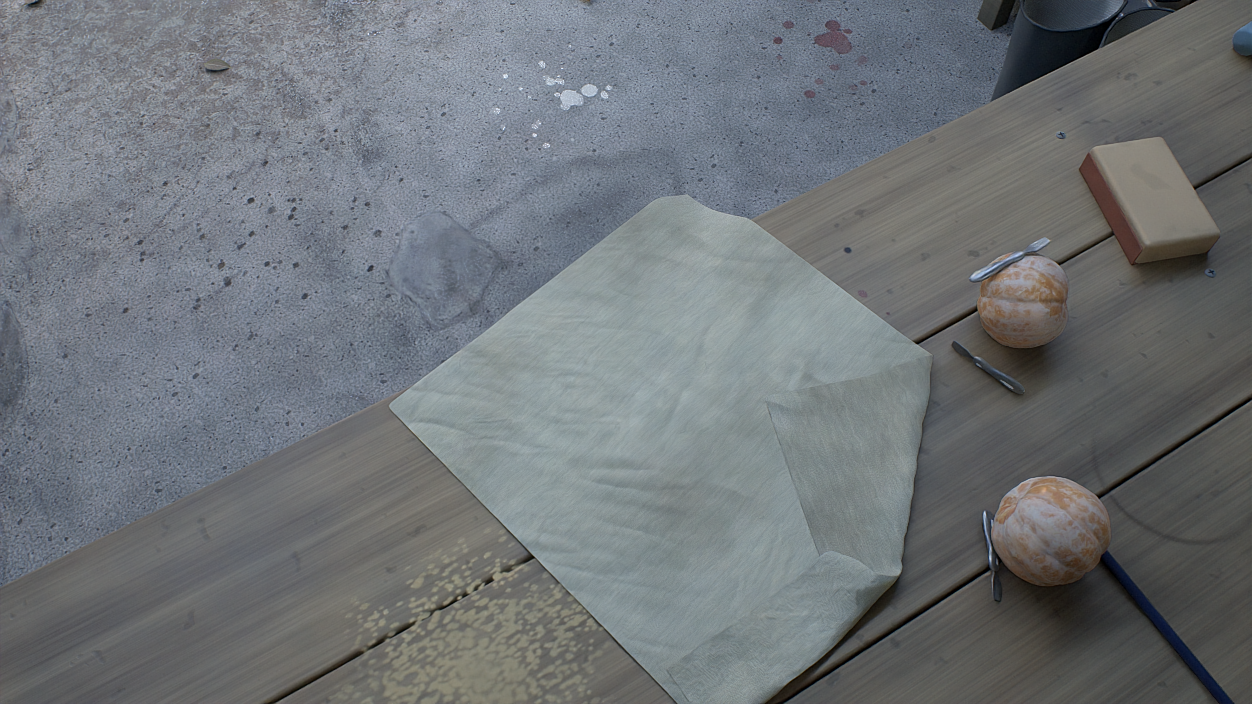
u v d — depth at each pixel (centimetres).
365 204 193.4
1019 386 72.4
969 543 67.5
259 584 65.9
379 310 181.5
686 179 197.1
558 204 193.9
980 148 85.0
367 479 69.6
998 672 63.2
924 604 65.4
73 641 63.9
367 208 193.2
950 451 70.9
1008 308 70.9
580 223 191.6
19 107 205.9
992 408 72.6
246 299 182.6
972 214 81.5
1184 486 69.6
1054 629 64.6
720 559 66.6
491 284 184.5
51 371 174.9
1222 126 86.4
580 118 205.1
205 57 213.3
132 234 189.8
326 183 196.2
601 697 62.4
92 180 196.4
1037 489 63.4
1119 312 76.8
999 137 85.6
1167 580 66.3
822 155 200.4
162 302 182.2
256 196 194.5
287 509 68.5
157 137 202.0
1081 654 63.8
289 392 173.0
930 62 213.5
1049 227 80.8
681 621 64.5
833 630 63.7
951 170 83.8
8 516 161.5
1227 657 63.8
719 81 210.4
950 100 208.0
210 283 184.3
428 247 188.6
